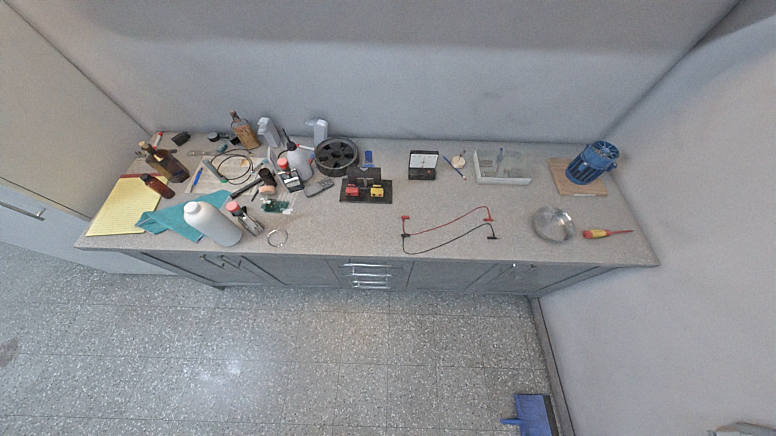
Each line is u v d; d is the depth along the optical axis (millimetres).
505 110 1051
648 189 949
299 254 903
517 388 1453
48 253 1347
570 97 990
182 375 1462
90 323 1596
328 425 1357
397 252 906
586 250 920
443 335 1589
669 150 881
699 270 786
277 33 818
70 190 928
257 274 1313
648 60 860
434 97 1006
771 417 631
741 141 700
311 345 1550
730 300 713
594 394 1165
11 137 781
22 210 835
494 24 779
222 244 884
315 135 1103
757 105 672
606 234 932
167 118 1136
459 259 904
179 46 861
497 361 1521
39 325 1586
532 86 954
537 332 1605
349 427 1354
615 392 1059
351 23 787
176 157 1122
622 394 1028
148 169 1084
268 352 1528
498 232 953
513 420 1336
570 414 1311
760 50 669
